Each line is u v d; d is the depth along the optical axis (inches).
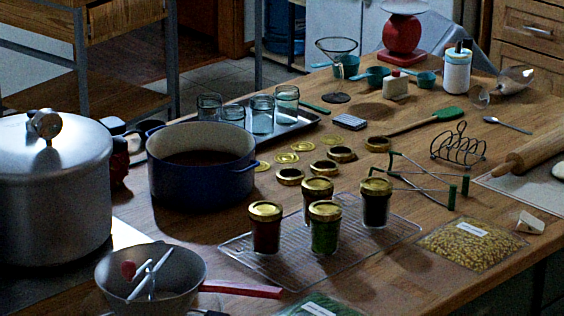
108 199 98.53
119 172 108.62
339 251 99.60
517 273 99.21
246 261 97.94
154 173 105.85
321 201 97.72
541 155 113.88
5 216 93.35
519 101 130.31
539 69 194.68
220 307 91.47
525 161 112.11
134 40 253.01
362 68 139.22
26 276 95.14
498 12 197.21
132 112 169.95
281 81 231.91
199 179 103.78
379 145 117.89
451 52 130.74
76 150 94.23
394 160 116.10
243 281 95.03
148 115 172.64
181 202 105.12
